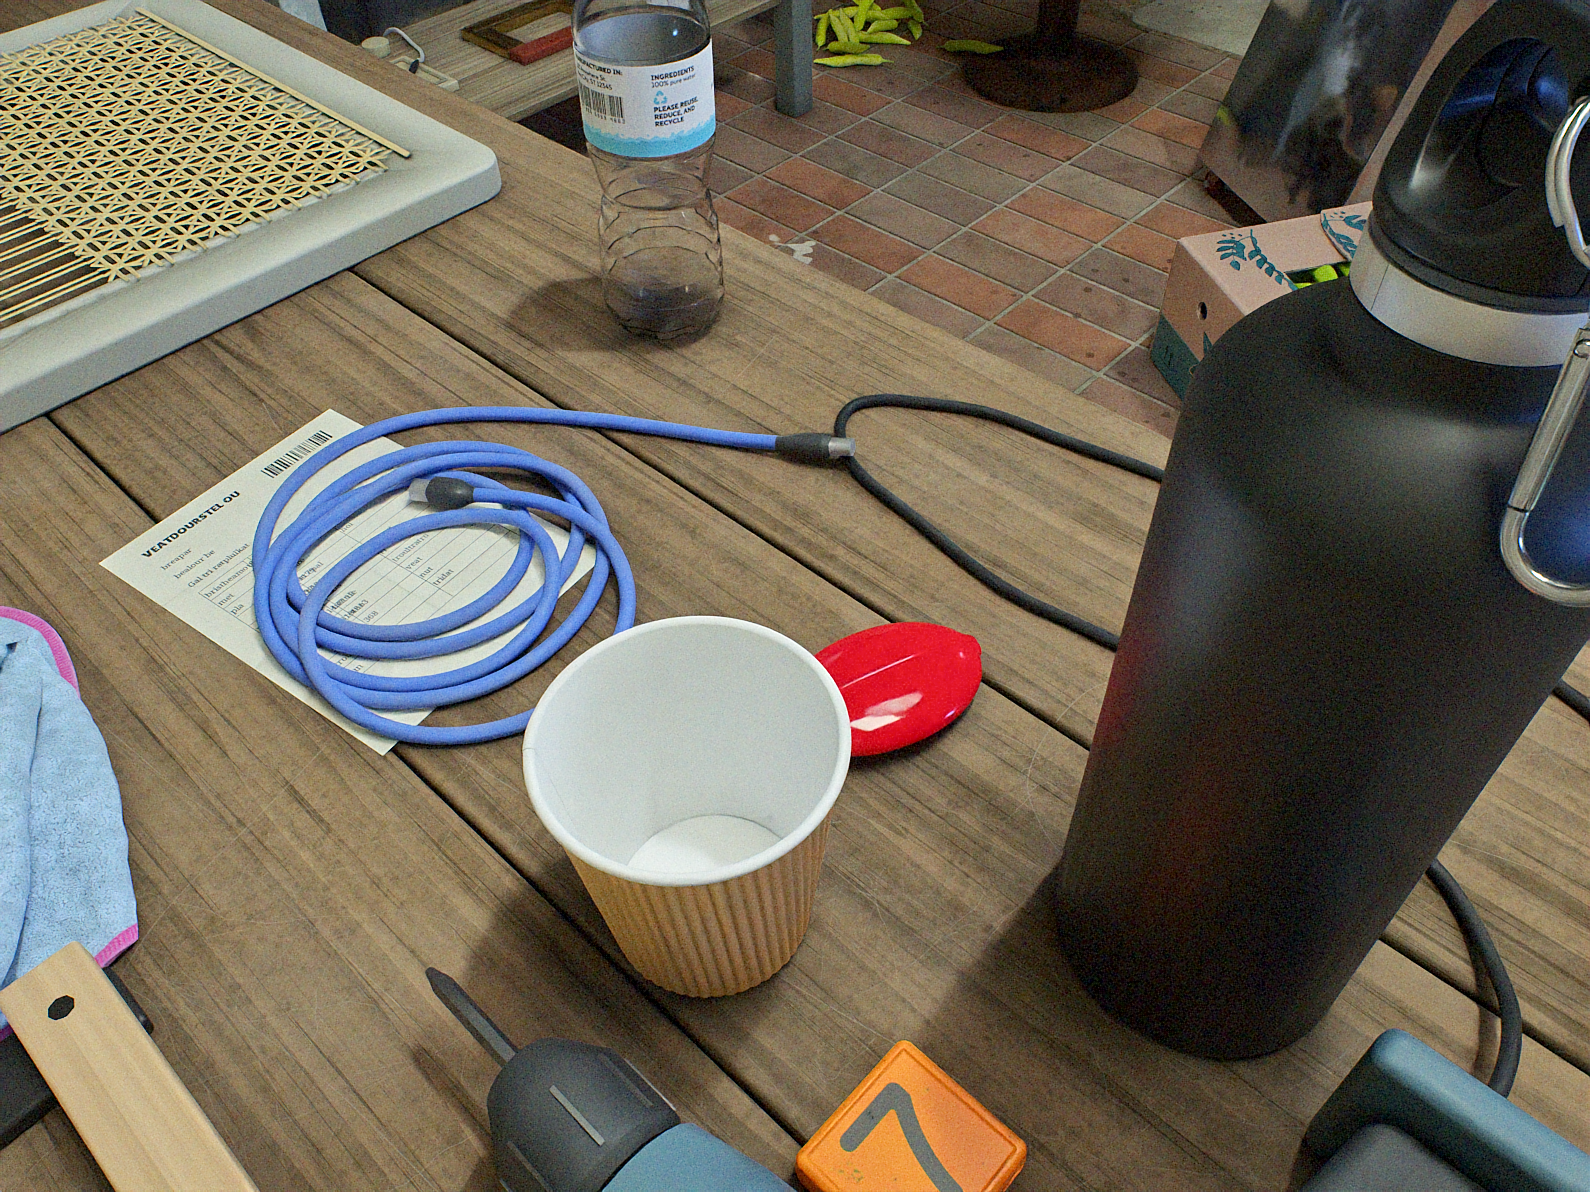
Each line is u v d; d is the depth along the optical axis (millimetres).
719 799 409
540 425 572
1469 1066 355
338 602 495
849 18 2938
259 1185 341
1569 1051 358
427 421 570
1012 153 2554
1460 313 199
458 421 575
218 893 405
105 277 671
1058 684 457
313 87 779
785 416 571
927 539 512
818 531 517
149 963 388
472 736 441
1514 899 391
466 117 793
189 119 750
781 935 357
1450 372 206
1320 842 269
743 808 410
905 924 391
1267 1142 342
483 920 396
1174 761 280
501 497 519
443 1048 367
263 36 837
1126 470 539
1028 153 2553
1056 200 2417
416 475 535
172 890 406
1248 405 229
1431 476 208
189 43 832
